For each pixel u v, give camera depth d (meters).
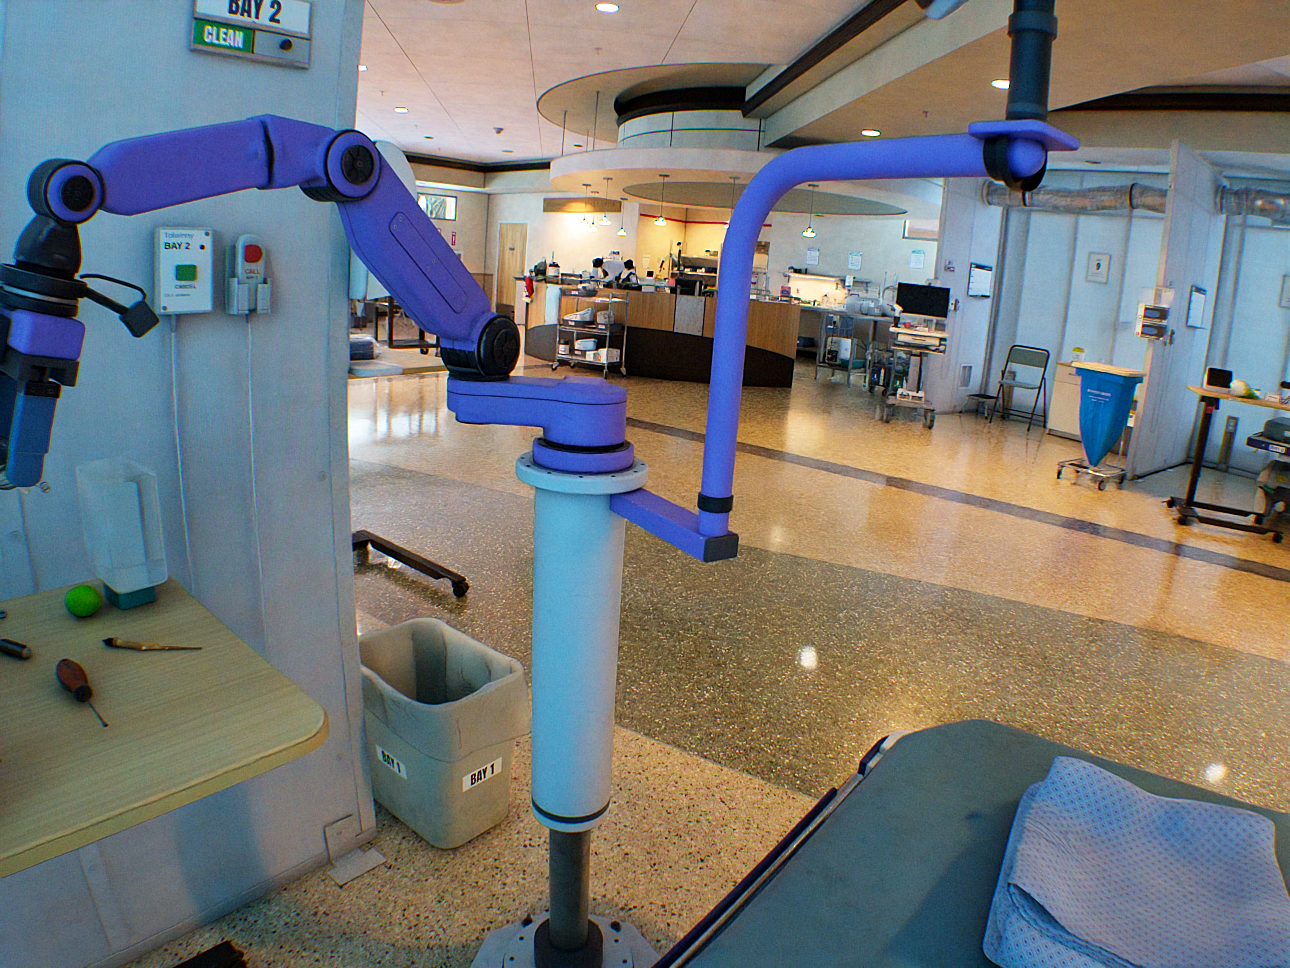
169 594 0.896
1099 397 5.416
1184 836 0.730
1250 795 1.853
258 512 1.241
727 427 0.782
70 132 0.863
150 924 1.156
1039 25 0.448
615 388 0.961
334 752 1.457
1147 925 0.621
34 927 0.976
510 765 1.672
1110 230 7.295
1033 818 0.754
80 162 0.478
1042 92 0.463
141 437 1.051
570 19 6.041
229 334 1.136
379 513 3.703
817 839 0.798
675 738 2.099
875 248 12.245
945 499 4.815
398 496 3.992
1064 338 7.861
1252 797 1.843
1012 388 8.410
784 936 0.654
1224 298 6.485
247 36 1.023
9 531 0.905
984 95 5.264
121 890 1.106
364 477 4.274
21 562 0.925
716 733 2.138
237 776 0.604
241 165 0.602
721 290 0.754
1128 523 4.589
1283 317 6.071
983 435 7.256
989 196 7.851
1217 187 6.019
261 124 0.605
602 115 10.205
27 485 0.500
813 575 3.387
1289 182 5.837
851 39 5.378
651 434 6.006
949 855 0.768
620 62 7.383
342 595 1.413
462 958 1.292
